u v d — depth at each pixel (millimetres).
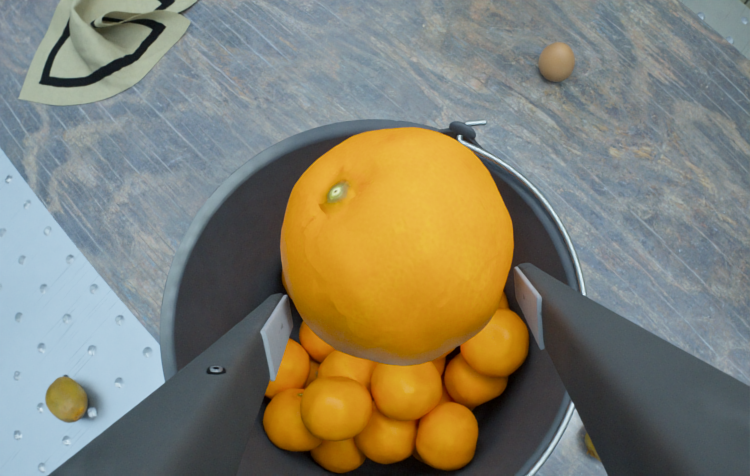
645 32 783
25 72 807
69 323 722
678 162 738
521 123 757
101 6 810
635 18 788
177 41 804
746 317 690
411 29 793
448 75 775
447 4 800
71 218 751
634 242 717
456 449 522
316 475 569
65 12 809
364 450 561
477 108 763
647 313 697
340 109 769
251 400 126
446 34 789
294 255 153
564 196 733
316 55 789
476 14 795
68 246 746
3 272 741
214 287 522
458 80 773
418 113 764
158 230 742
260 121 770
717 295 698
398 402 522
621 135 749
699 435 68
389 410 528
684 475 64
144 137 772
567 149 747
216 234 488
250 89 781
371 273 139
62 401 655
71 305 728
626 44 779
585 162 742
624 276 708
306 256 149
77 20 755
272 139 764
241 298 590
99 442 89
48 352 715
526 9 795
